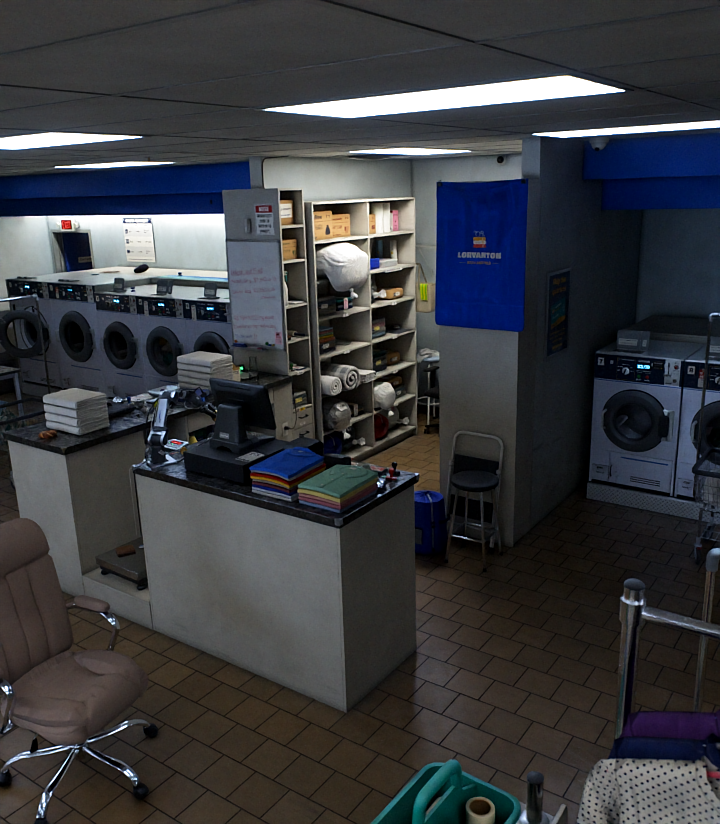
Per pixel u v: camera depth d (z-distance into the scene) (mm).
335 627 3873
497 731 3806
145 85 2211
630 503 6370
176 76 2061
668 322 7063
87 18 1364
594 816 1213
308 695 4110
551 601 4977
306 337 6743
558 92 2645
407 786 1520
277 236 6316
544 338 5750
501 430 5559
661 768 1133
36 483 5161
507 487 5641
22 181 9976
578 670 4263
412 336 8147
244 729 3878
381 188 8144
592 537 5857
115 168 8532
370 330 7443
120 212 9746
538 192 5271
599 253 6479
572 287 6077
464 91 2533
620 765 1170
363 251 7275
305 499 3852
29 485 5219
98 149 5077
